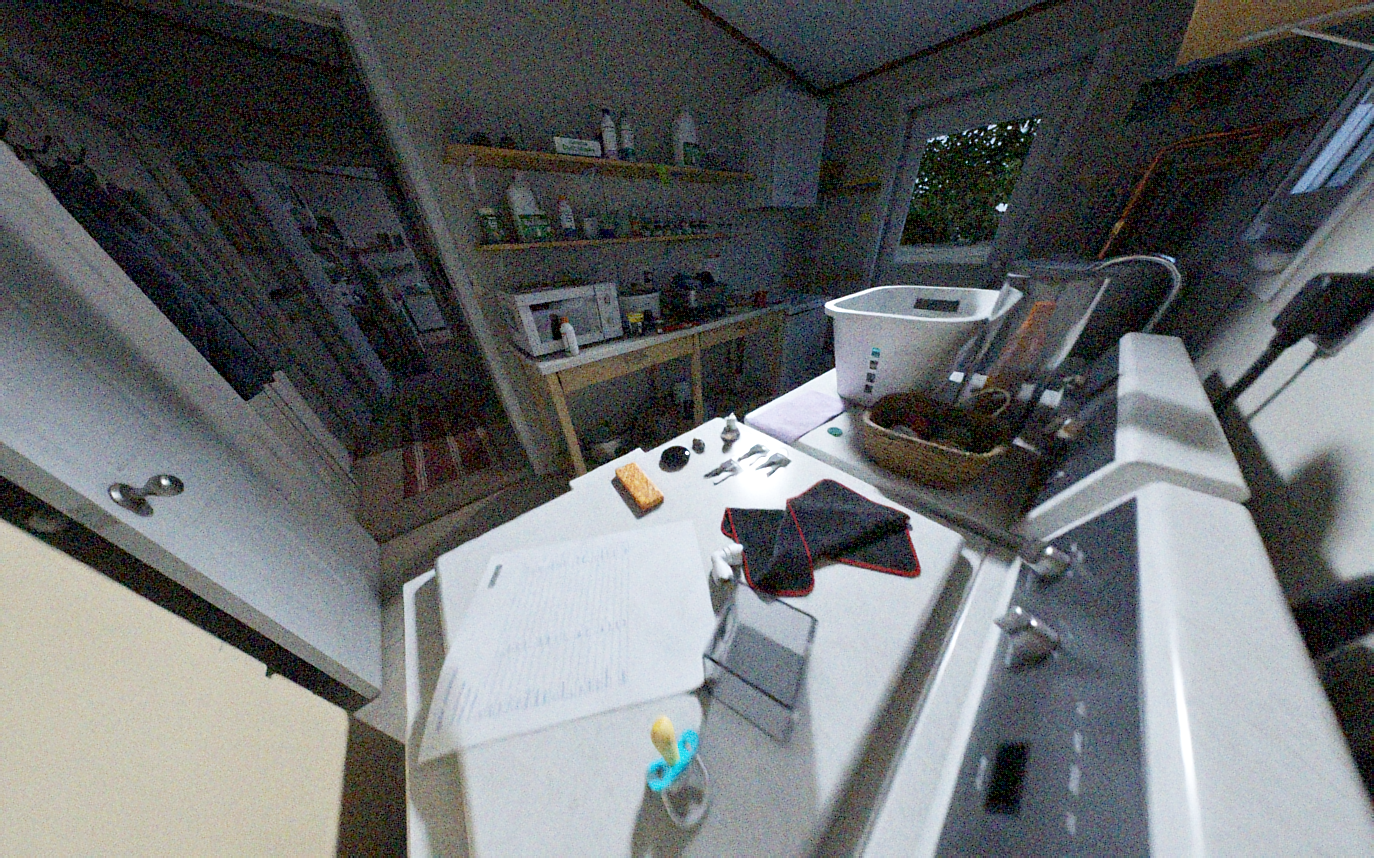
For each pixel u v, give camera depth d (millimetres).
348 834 289
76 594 199
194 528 745
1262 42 485
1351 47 841
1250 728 158
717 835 222
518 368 1755
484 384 3336
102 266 875
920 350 648
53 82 1258
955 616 361
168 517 701
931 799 247
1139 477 338
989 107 1908
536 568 418
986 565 413
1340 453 316
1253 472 404
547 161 1344
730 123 2042
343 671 978
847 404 799
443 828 248
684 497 519
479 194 1387
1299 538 310
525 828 230
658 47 1623
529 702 293
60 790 161
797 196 2284
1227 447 344
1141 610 222
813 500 492
